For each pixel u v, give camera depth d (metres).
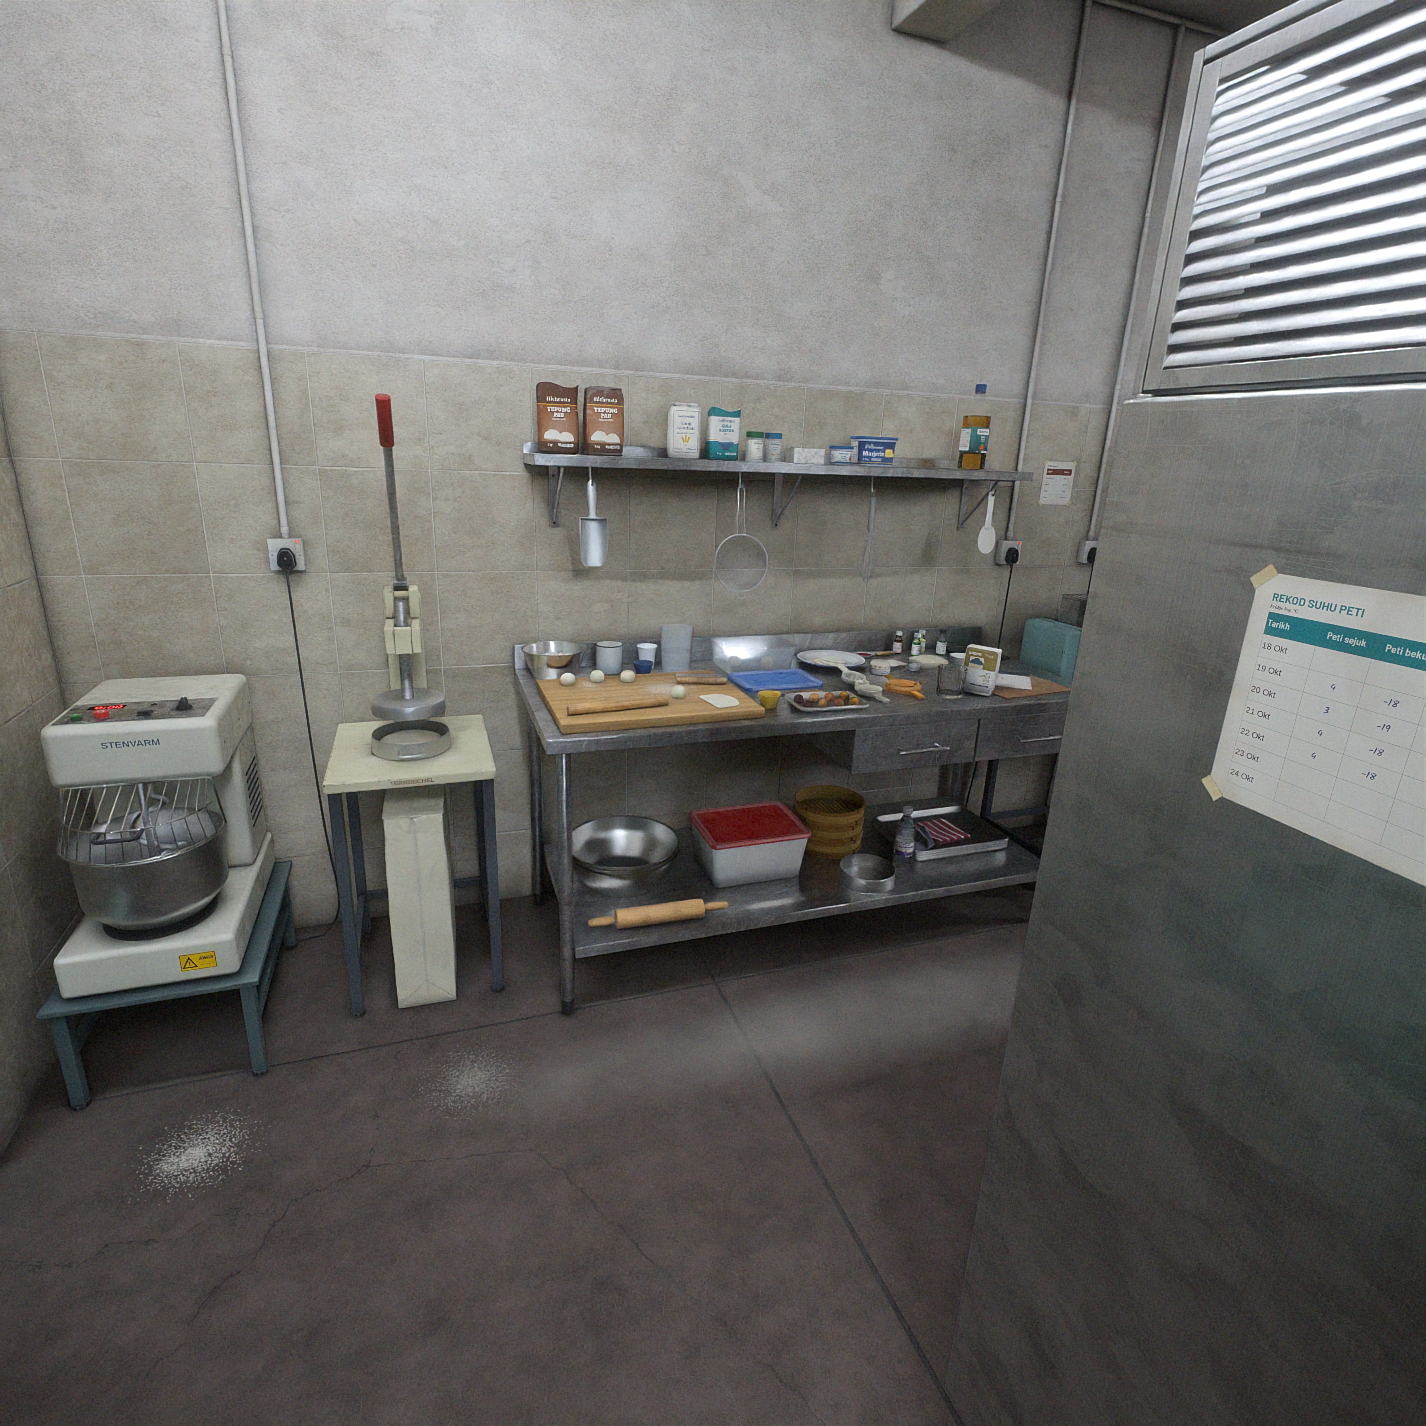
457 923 2.708
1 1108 1.791
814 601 2.923
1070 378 3.009
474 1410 1.350
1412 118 0.844
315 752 2.500
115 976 1.852
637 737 2.067
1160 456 0.801
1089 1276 0.968
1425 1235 0.625
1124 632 0.857
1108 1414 0.953
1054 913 0.983
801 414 2.697
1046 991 1.005
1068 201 2.795
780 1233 1.678
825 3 2.356
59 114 1.886
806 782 3.148
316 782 2.476
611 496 2.569
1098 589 0.886
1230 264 0.734
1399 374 0.621
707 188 2.399
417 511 2.392
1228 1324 0.793
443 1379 1.392
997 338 2.860
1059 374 2.988
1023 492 3.083
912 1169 1.842
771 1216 1.715
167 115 1.949
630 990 2.409
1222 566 0.747
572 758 2.791
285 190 2.068
